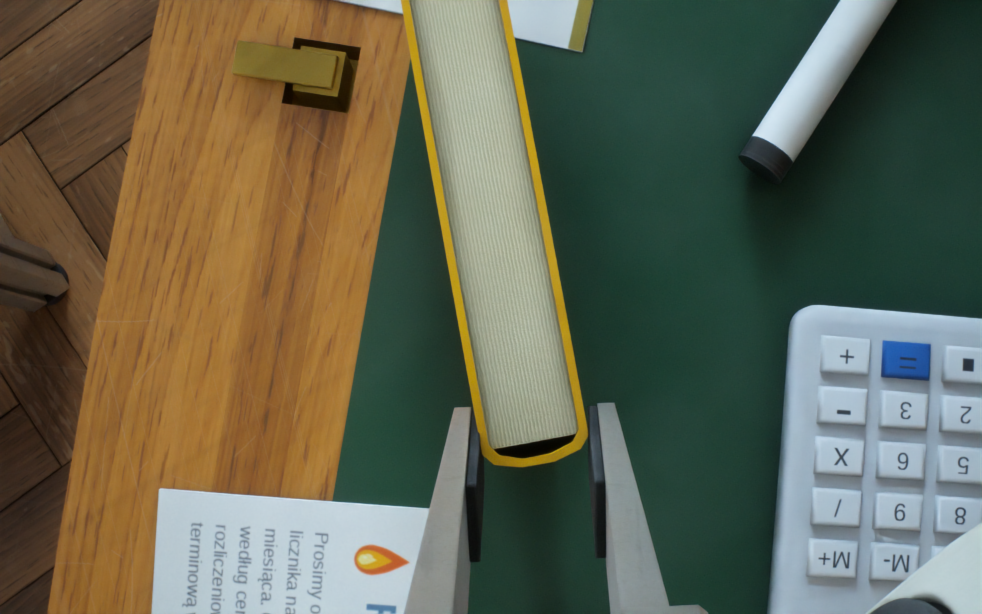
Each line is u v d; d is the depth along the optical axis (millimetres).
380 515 484
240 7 499
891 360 473
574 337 489
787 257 490
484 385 281
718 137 493
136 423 488
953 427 470
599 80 495
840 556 464
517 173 284
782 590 466
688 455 485
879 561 464
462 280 282
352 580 482
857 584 466
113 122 1253
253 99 496
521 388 280
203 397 489
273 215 493
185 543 483
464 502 253
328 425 488
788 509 469
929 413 473
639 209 492
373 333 489
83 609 483
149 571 484
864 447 471
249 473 487
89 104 1255
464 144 284
